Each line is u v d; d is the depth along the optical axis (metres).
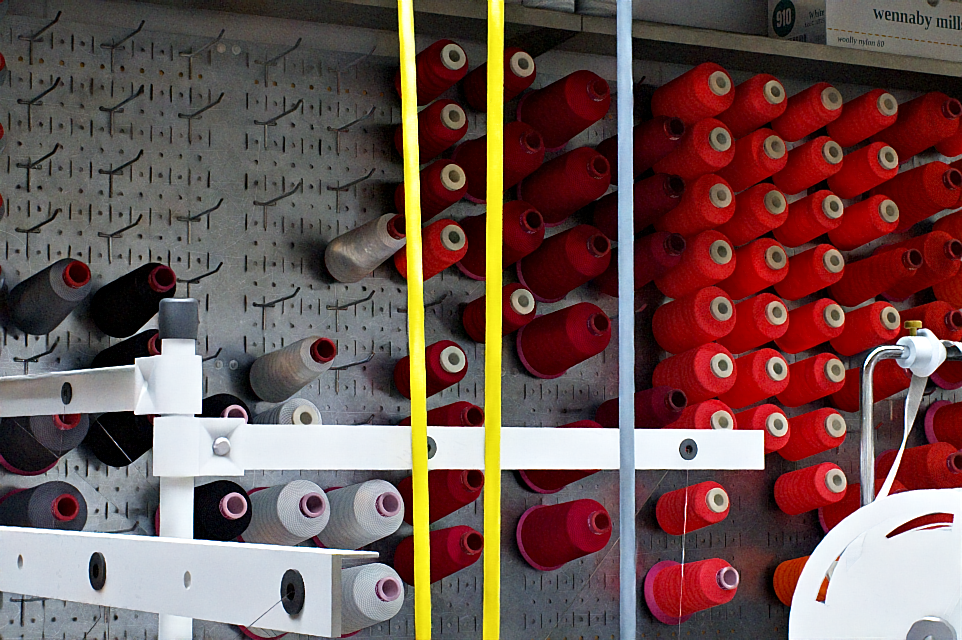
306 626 0.581
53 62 2.578
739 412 3.063
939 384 3.229
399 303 2.796
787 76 3.172
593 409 2.938
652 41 2.905
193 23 2.695
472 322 2.800
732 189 3.037
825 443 2.993
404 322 2.798
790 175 3.061
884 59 3.001
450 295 2.835
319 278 2.739
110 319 2.524
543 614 2.878
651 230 3.004
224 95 2.688
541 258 2.836
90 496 2.569
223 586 0.625
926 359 1.224
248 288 2.689
